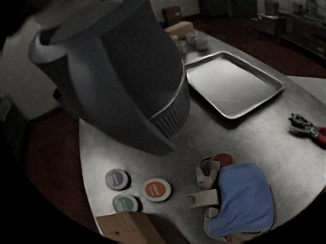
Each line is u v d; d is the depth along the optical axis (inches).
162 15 165.72
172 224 9.38
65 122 71.09
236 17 163.06
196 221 9.42
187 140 17.04
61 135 63.61
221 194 8.03
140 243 5.73
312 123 14.62
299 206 7.60
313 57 80.12
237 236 4.69
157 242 6.67
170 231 8.71
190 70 27.69
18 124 66.98
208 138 16.78
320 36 71.63
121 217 7.78
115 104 2.46
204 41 31.39
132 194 12.38
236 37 115.88
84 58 2.50
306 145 12.78
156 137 3.73
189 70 27.70
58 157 52.46
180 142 16.98
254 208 6.56
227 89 22.35
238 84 22.77
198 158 15.03
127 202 11.14
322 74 66.08
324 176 8.90
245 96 20.63
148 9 3.68
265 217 5.76
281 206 8.48
